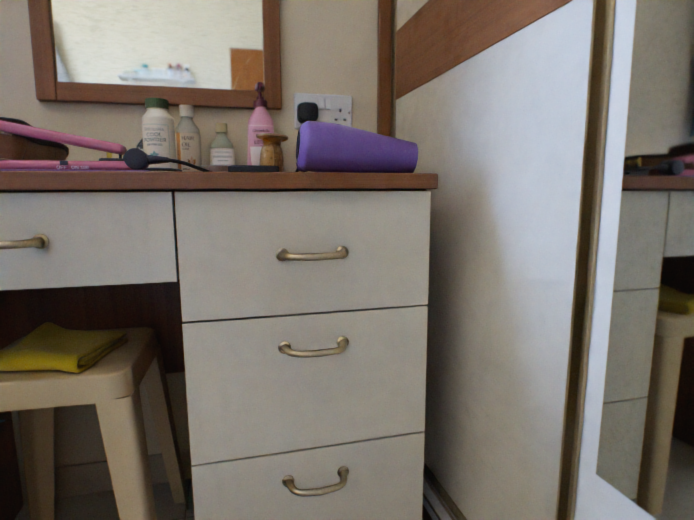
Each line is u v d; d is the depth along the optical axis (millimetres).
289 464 728
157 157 650
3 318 950
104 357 751
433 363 931
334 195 684
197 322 662
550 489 593
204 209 638
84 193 596
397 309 738
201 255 646
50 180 571
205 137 1025
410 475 791
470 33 735
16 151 690
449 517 865
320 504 753
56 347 741
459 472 839
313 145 673
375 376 745
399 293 735
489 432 733
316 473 743
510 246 658
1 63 904
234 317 671
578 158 523
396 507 793
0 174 555
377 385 749
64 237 597
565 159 543
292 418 718
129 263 623
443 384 890
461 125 780
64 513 998
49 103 936
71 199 593
